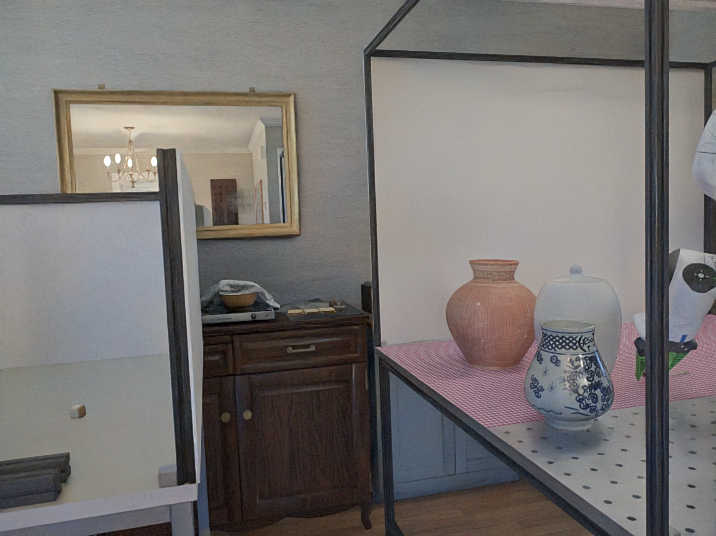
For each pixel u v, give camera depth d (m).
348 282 2.753
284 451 2.200
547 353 1.139
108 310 1.895
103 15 2.417
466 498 2.560
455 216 2.027
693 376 1.469
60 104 2.375
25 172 2.381
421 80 1.964
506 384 1.463
